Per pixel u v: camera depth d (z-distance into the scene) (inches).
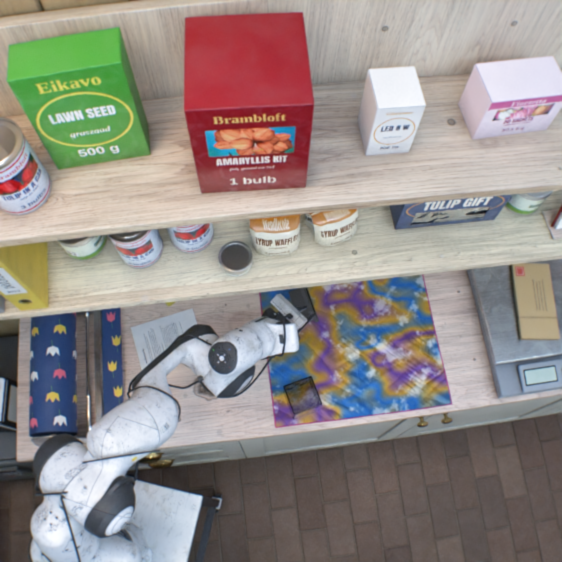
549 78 32.26
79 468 40.45
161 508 63.86
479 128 33.84
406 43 33.71
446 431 94.67
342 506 90.05
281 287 43.96
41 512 40.95
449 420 66.76
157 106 35.36
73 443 42.31
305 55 27.49
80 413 59.97
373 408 60.75
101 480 40.13
